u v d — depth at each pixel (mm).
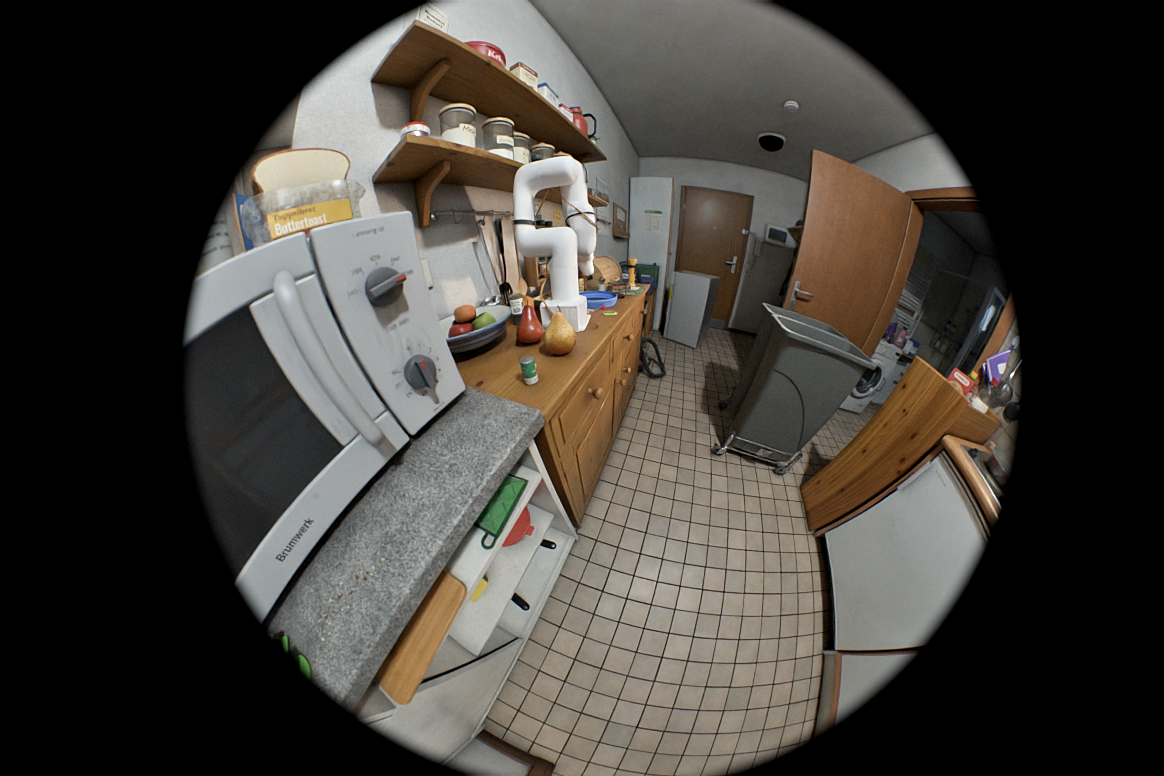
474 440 210
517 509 286
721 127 898
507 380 374
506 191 538
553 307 515
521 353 460
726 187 1734
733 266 2301
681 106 753
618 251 1950
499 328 440
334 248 70
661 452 1199
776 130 659
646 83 559
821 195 563
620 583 631
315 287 66
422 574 92
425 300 175
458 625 240
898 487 260
